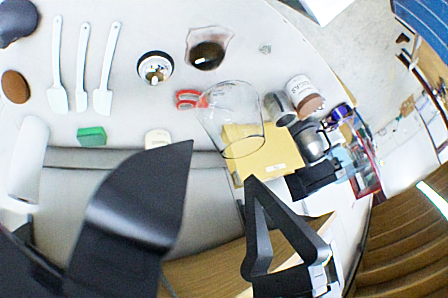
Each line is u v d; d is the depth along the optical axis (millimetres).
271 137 615
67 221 277
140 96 344
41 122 227
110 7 143
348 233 1158
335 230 1038
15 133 214
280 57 359
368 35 1185
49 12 72
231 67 356
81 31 143
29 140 180
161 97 373
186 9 203
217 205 634
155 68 255
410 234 750
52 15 81
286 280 54
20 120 173
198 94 392
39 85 163
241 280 179
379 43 1300
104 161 442
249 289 147
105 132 397
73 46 160
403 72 2143
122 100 331
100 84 264
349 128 1701
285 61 375
